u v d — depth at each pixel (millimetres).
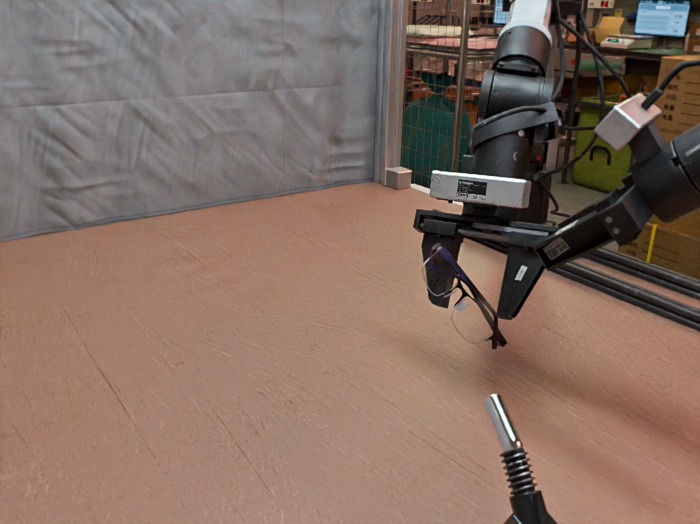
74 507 536
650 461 605
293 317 853
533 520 364
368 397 690
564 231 558
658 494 565
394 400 686
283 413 660
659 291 954
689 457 611
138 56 1116
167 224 1173
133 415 652
